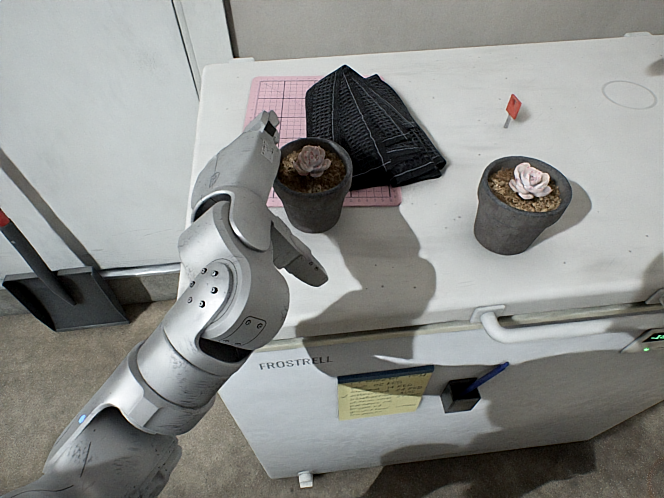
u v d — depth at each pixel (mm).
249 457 1172
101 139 965
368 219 529
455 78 717
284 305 272
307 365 548
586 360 651
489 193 439
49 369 1328
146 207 1146
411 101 678
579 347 604
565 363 651
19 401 1269
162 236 1245
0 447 1192
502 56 758
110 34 790
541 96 684
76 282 1255
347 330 473
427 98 683
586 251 496
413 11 818
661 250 496
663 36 796
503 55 760
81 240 1220
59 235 1194
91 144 972
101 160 1010
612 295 477
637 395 849
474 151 604
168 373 258
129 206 1137
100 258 1292
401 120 580
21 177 1024
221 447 1188
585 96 683
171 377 258
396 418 788
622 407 914
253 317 254
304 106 668
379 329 502
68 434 264
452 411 683
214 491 1123
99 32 785
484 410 812
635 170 578
